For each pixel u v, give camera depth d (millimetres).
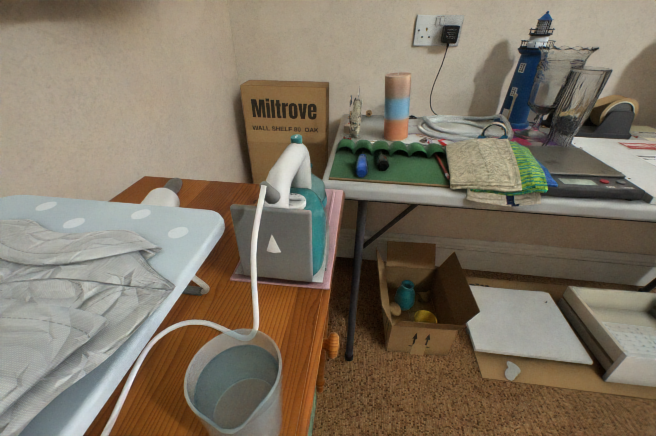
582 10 911
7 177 428
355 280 916
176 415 267
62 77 493
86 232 294
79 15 513
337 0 977
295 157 380
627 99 858
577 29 937
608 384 1020
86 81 535
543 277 1448
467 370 1063
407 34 1003
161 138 745
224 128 1076
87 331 186
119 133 616
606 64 977
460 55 1016
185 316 355
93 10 538
